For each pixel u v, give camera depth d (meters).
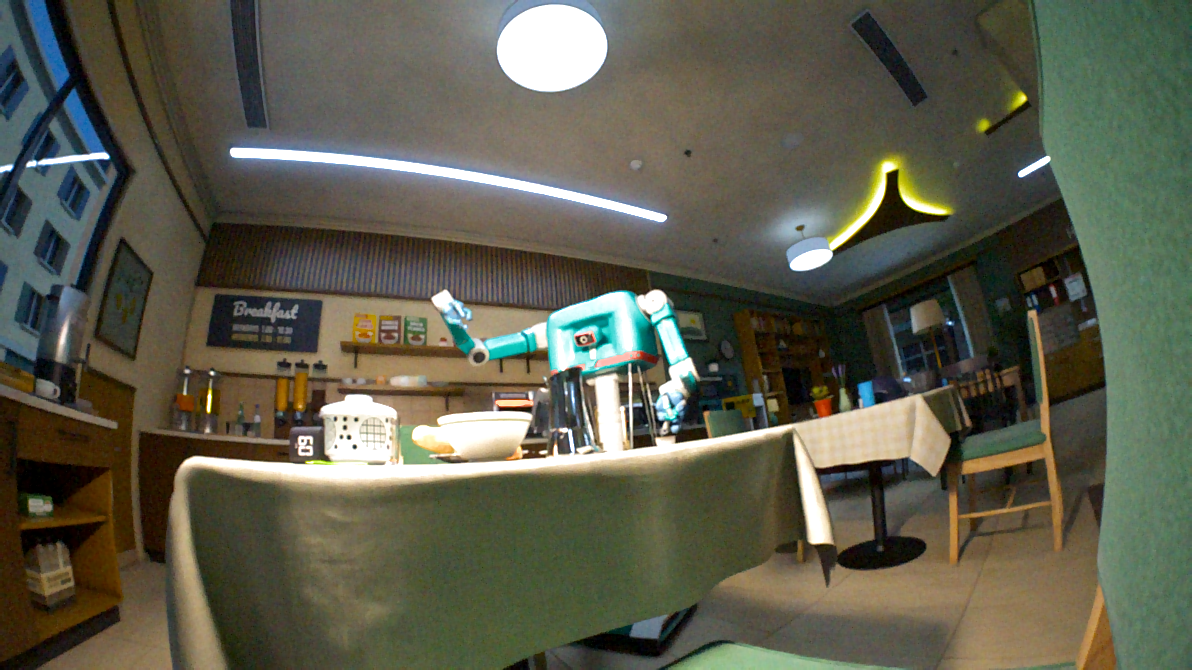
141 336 1.589
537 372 3.742
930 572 1.018
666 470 0.457
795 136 2.730
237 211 2.671
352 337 2.905
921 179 3.154
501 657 0.300
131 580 0.916
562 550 0.375
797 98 2.338
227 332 2.462
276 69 1.597
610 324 1.587
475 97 2.234
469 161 2.816
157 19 0.863
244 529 0.242
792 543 0.570
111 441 0.795
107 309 1.184
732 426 2.378
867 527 1.883
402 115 2.253
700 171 3.190
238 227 2.699
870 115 2.405
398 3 1.478
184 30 1.039
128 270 1.372
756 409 4.673
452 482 0.347
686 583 0.405
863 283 6.119
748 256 4.853
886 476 3.159
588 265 4.413
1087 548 0.464
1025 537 0.824
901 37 1.632
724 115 2.549
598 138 2.745
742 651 0.352
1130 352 0.069
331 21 1.449
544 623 0.339
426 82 2.041
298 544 0.254
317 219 3.073
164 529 1.382
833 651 0.804
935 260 5.064
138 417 1.514
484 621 0.307
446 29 1.711
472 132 2.532
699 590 0.414
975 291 4.322
